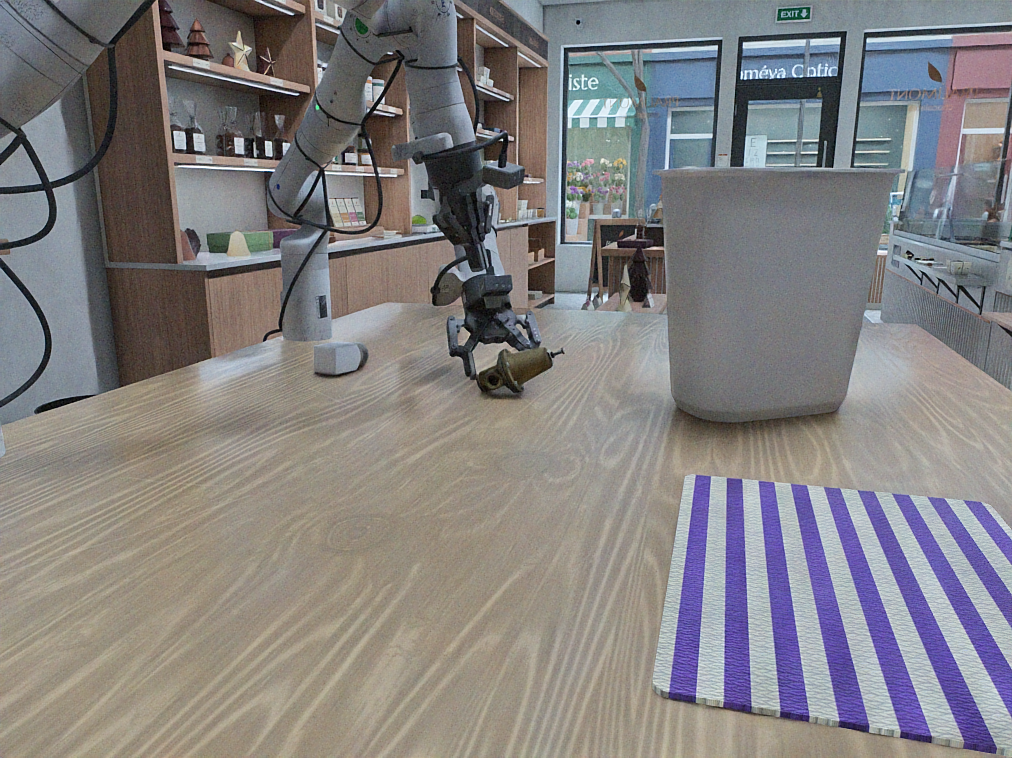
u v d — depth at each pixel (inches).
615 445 35.91
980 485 31.05
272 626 20.94
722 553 24.83
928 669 18.80
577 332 64.79
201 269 101.31
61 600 22.26
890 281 232.53
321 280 60.32
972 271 153.86
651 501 29.42
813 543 25.54
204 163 107.45
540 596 22.50
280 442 36.30
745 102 308.31
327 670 19.01
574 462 33.65
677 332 40.41
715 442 36.35
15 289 92.50
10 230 91.33
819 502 28.91
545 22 321.46
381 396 44.48
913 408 42.10
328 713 17.45
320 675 18.82
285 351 56.99
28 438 36.86
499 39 235.44
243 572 23.91
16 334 93.05
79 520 27.68
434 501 29.40
